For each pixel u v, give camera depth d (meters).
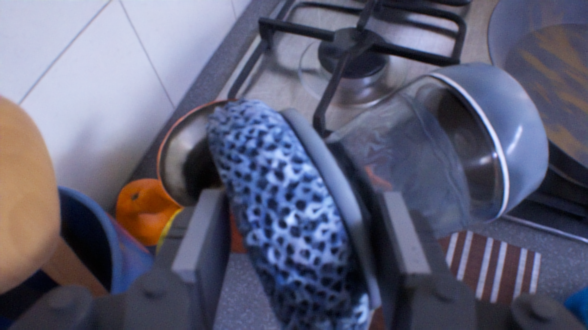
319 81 0.438
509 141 0.127
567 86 0.350
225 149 0.113
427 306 0.079
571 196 0.345
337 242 0.105
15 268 0.095
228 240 0.126
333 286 0.107
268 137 0.112
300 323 0.107
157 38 0.388
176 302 0.080
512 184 0.131
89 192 0.362
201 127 0.319
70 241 0.245
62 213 0.252
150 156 0.424
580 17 0.387
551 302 0.078
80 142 0.335
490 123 0.126
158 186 0.354
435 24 0.472
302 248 0.104
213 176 0.378
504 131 0.127
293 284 0.102
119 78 0.356
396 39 0.464
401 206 0.112
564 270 0.319
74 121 0.322
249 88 0.448
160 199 0.346
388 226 0.104
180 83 0.447
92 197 0.368
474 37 0.455
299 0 0.518
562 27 0.389
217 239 0.109
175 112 0.451
